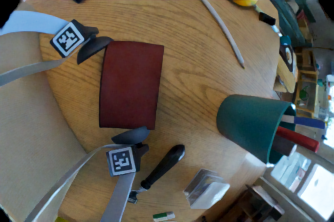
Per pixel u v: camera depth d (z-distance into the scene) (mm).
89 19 96
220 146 196
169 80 147
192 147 181
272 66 186
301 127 1175
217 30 141
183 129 169
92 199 165
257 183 1652
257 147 100
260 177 1682
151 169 174
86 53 67
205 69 153
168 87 149
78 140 136
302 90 1067
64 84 112
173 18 124
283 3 448
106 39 73
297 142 54
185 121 166
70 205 157
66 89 115
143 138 104
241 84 174
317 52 672
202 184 194
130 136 93
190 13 125
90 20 97
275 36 170
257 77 181
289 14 530
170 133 166
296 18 568
